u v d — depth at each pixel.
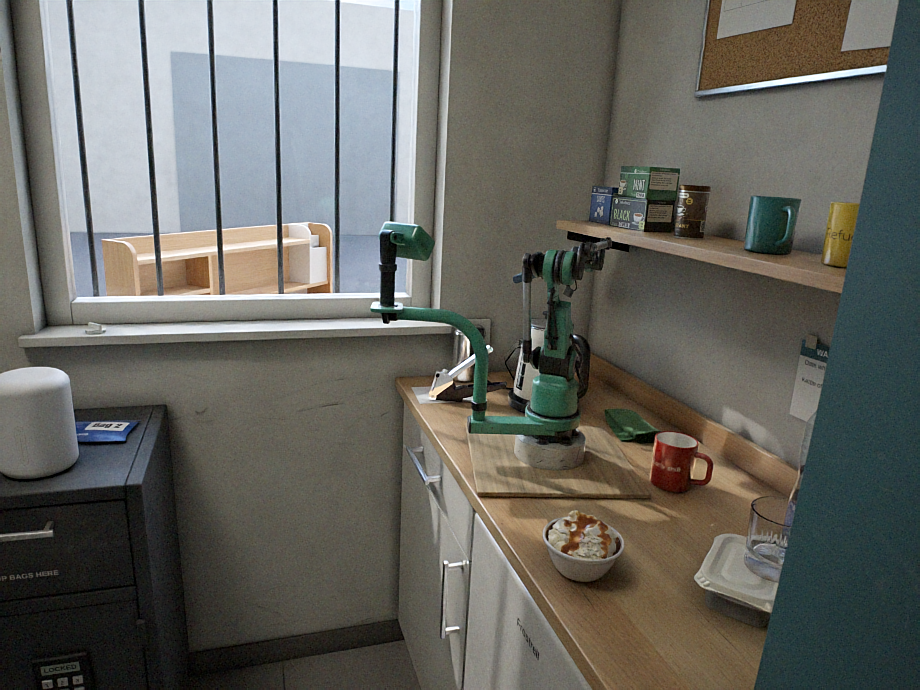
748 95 1.281
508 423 1.238
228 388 1.657
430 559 1.564
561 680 0.872
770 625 0.643
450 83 1.618
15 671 1.238
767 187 1.245
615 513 1.117
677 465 1.182
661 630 0.829
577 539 0.915
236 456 1.713
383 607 1.991
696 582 0.933
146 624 1.295
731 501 1.178
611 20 1.701
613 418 1.513
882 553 0.522
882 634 0.523
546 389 1.235
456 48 1.599
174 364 1.599
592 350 1.926
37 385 1.167
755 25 1.236
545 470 1.245
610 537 0.919
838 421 0.560
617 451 1.347
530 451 1.254
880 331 0.518
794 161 1.179
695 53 1.427
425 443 1.567
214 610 1.817
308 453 1.774
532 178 1.755
